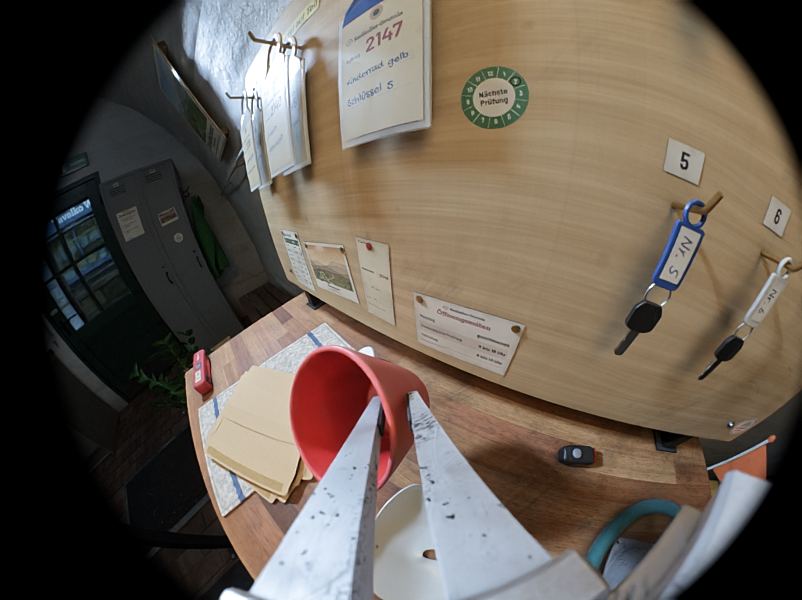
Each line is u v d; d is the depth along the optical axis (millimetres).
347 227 223
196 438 142
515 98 79
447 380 329
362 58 85
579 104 62
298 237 314
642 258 84
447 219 152
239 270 1519
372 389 186
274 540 76
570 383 166
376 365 111
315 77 121
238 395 230
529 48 53
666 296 81
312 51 99
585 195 91
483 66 73
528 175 104
